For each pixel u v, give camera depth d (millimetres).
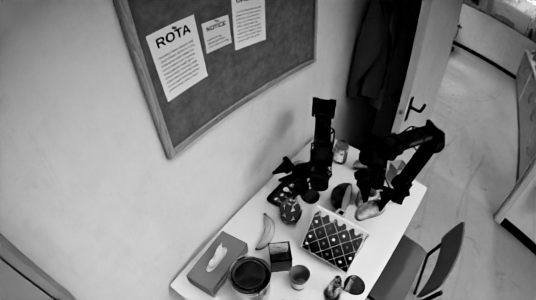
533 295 1815
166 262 1121
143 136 689
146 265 1030
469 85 3098
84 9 311
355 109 1735
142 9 397
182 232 1098
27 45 282
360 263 1177
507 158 2424
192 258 1260
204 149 918
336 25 950
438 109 2729
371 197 1182
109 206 742
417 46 826
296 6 699
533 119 1984
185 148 846
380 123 2207
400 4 1056
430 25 729
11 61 279
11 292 497
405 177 1132
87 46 388
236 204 1298
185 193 981
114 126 595
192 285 1183
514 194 1742
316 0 720
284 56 866
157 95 618
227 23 590
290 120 1218
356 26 1060
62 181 569
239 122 965
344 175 1355
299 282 1156
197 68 647
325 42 993
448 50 1182
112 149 636
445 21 825
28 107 381
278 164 1384
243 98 870
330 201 1297
